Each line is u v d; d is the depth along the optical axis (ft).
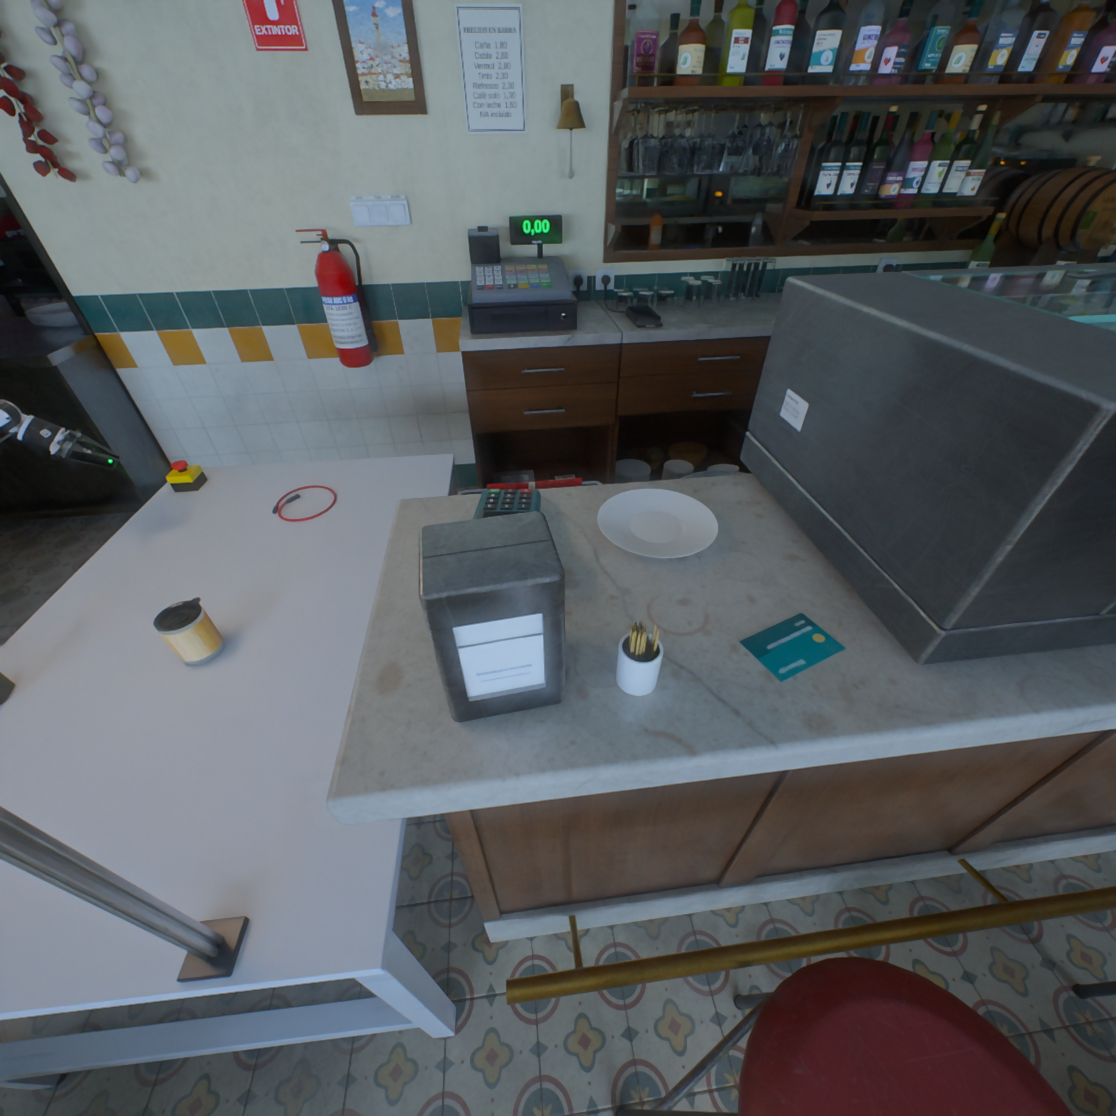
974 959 3.749
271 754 2.655
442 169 6.229
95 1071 3.352
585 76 5.835
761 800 2.802
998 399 1.123
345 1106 3.212
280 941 2.019
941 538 1.304
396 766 1.255
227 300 6.859
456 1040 3.445
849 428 1.615
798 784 2.622
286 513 4.466
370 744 1.303
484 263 6.276
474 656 1.184
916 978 1.806
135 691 2.984
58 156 5.748
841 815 3.108
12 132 5.579
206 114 5.668
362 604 3.540
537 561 1.116
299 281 6.822
